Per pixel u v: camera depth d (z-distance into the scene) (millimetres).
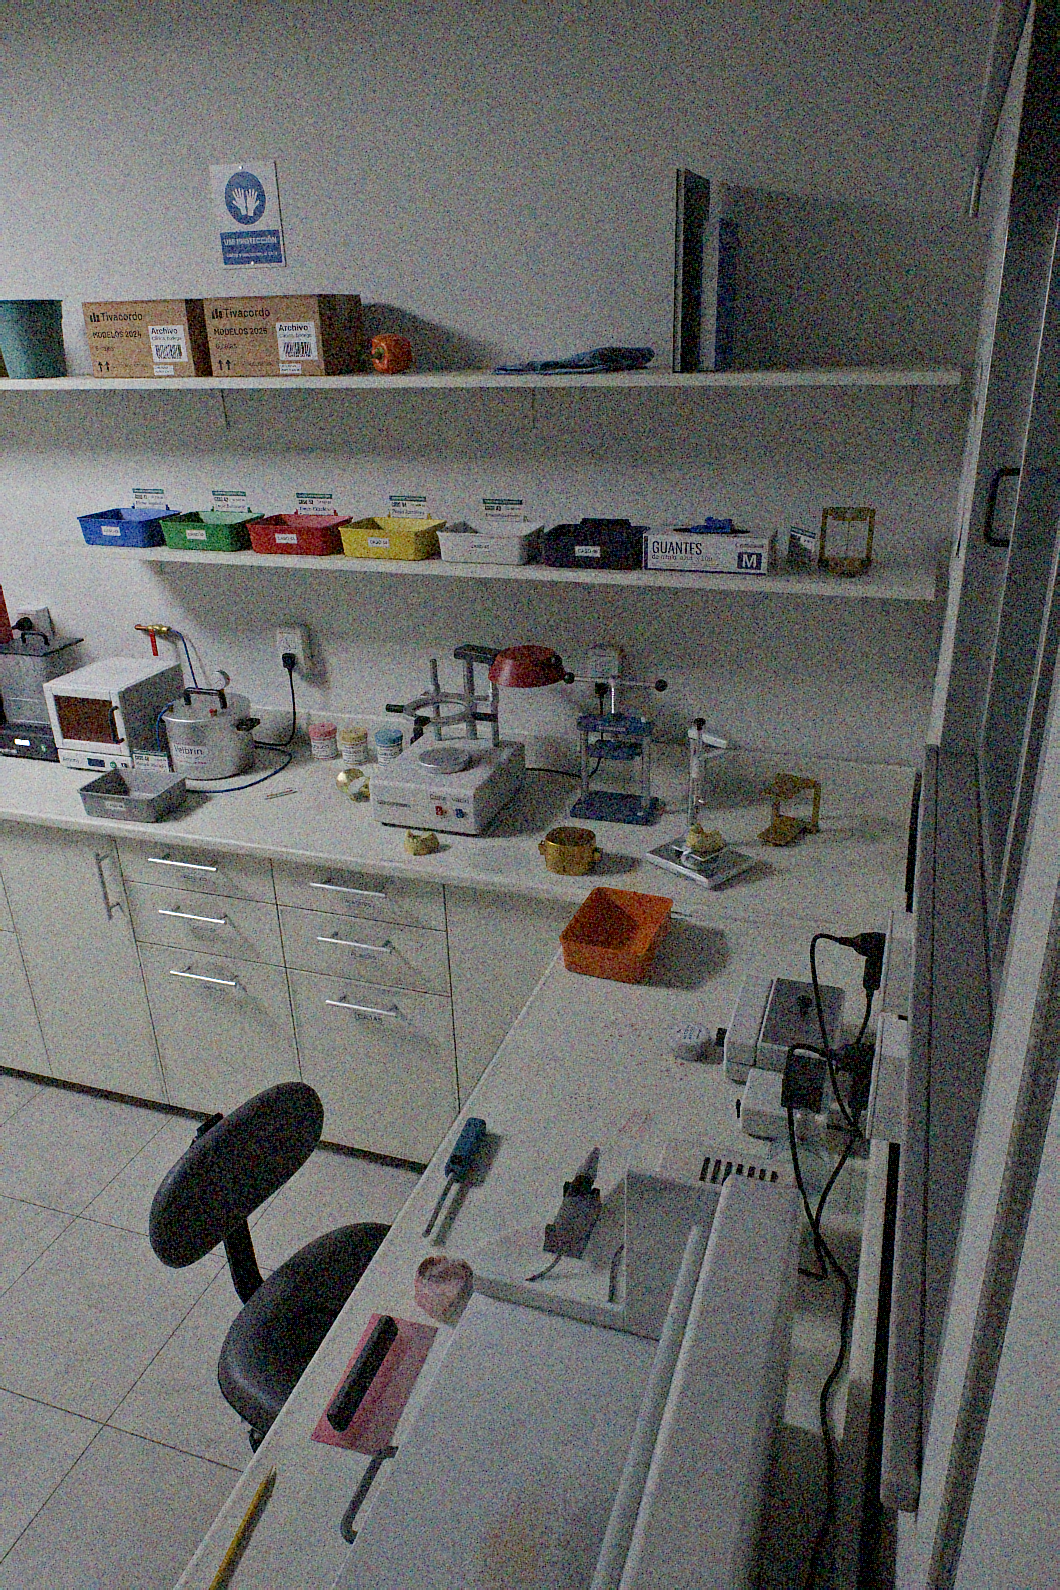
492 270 2213
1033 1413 302
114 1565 1767
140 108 2317
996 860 1186
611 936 1884
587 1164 1329
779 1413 921
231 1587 934
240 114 2254
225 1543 968
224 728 2543
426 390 2356
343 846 2239
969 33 1816
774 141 1967
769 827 2238
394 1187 2518
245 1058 2569
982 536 1439
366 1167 2580
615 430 2259
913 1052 940
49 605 2923
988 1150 468
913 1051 941
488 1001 2262
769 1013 1540
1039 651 949
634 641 2426
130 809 2360
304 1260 1728
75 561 2838
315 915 2323
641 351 2115
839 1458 1025
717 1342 798
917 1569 565
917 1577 560
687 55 1958
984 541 1440
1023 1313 336
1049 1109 99
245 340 2198
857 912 1944
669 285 2117
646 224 2088
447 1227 1296
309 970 2391
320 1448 1047
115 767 2600
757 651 2345
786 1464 1021
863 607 2237
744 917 1938
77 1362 2115
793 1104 1394
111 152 2375
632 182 2067
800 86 1922
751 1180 946
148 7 2226
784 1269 859
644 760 2286
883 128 1906
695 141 2007
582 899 2046
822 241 2004
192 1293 2258
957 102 1858
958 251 1942
